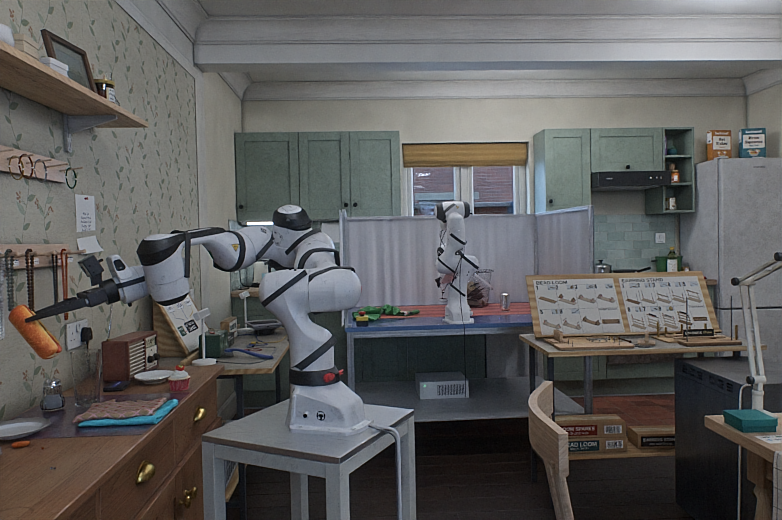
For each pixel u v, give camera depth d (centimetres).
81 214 211.9
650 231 526.7
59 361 194.6
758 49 379.9
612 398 468.5
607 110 523.0
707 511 250.5
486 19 360.5
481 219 449.8
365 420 149.5
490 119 517.9
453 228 349.7
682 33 374.8
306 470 130.9
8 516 105.1
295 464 132.1
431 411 362.9
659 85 519.9
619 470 324.6
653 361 466.1
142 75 275.5
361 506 287.4
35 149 183.1
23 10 178.2
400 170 515.0
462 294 352.8
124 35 255.2
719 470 241.0
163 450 169.7
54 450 138.8
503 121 518.5
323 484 314.4
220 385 411.0
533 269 453.3
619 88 519.8
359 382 459.0
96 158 225.3
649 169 493.2
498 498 292.9
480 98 517.0
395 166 482.4
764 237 465.7
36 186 183.2
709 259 481.8
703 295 309.7
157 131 294.2
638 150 493.1
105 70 235.2
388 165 482.9
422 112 514.8
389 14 354.2
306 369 146.8
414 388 420.1
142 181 272.4
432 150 519.6
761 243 465.7
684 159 506.7
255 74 473.9
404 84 505.3
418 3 338.7
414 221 446.9
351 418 144.3
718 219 470.1
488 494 297.8
